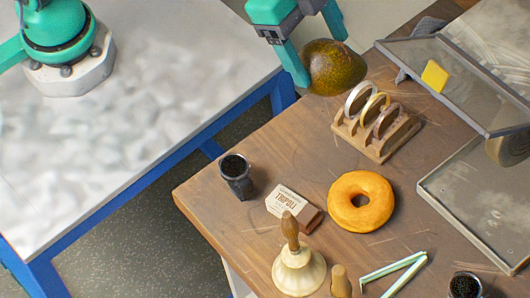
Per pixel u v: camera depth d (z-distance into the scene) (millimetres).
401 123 1545
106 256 2580
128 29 1882
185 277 2516
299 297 1438
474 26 1269
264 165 1581
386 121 1566
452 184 1514
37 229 1641
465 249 1452
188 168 2713
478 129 1086
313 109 1635
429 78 1125
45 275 1673
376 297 1424
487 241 1450
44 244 1623
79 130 1753
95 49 1783
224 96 1759
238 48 1821
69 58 1745
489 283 1415
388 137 1533
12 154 1739
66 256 2594
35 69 1785
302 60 1248
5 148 1749
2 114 1796
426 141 1571
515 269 1402
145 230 2612
